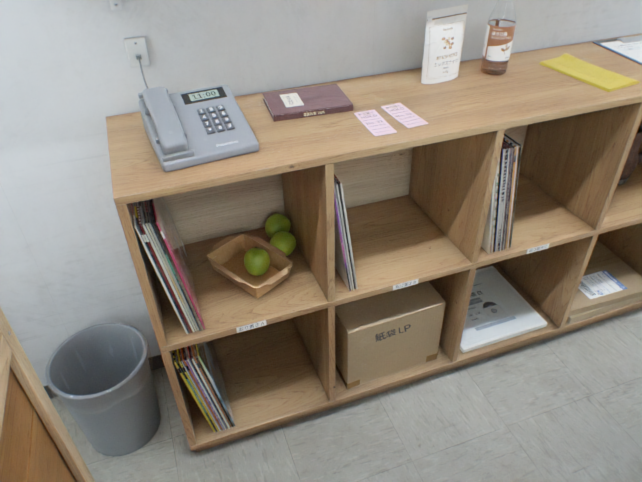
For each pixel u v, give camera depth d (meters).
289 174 1.357
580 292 1.774
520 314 1.753
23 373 0.967
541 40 1.504
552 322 1.744
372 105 1.222
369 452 1.479
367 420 1.559
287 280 1.343
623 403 1.588
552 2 1.445
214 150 1.021
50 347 1.531
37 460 0.984
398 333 1.487
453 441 1.501
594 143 1.417
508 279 1.912
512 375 1.676
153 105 1.025
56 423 1.085
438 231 1.492
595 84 1.282
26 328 1.466
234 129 1.063
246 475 1.433
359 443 1.501
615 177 1.380
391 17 1.312
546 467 1.435
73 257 1.390
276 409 1.503
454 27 1.268
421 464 1.449
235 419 1.480
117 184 0.970
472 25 1.401
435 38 1.256
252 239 1.406
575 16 1.496
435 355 1.622
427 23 1.235
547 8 1.450
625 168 1.608
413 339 1.533
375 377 1.569
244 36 1.217
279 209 1.509
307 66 1.310
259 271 1.326
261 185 1.442
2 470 0.822
